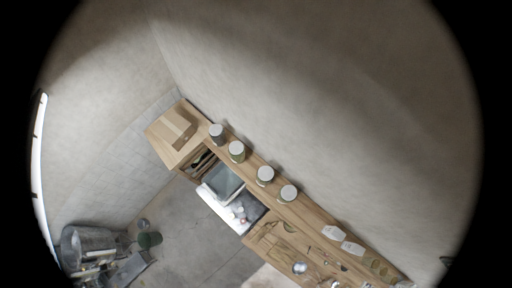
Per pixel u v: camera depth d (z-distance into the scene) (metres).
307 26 0.288
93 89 0.815
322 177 0.762
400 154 0.327
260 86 0.600
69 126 0.760
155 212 2.444
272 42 0.395
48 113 0.544
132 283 1.768
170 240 2.254
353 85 0.320
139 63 1.042
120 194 1.745
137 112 1.351
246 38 0.446
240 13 0.372
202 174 2.137
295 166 0.910
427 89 0.181
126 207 1.997
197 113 1.547
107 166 1.343
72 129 0.798
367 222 0.715
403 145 0.305
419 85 0.191
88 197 1.240
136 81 1.132
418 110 0.222
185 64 0.963
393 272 0.783
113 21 0.621
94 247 1.106
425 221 0.351
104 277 1.579
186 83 1.261
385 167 0.401
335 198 0.815
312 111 0.497
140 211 2.404
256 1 0.308
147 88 1.282
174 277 1.960
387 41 0.189
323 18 0.247
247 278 2.044
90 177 1.178
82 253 0.893
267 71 0.508
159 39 0.944
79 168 1.007
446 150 0.201
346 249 0.851
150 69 1.174
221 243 2.295
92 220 1.419
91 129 0.977
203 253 2.203
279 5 0.283
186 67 0.991
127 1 0.591
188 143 1.407
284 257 1.491
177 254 2.157
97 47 0.650
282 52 0.402
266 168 0.998
